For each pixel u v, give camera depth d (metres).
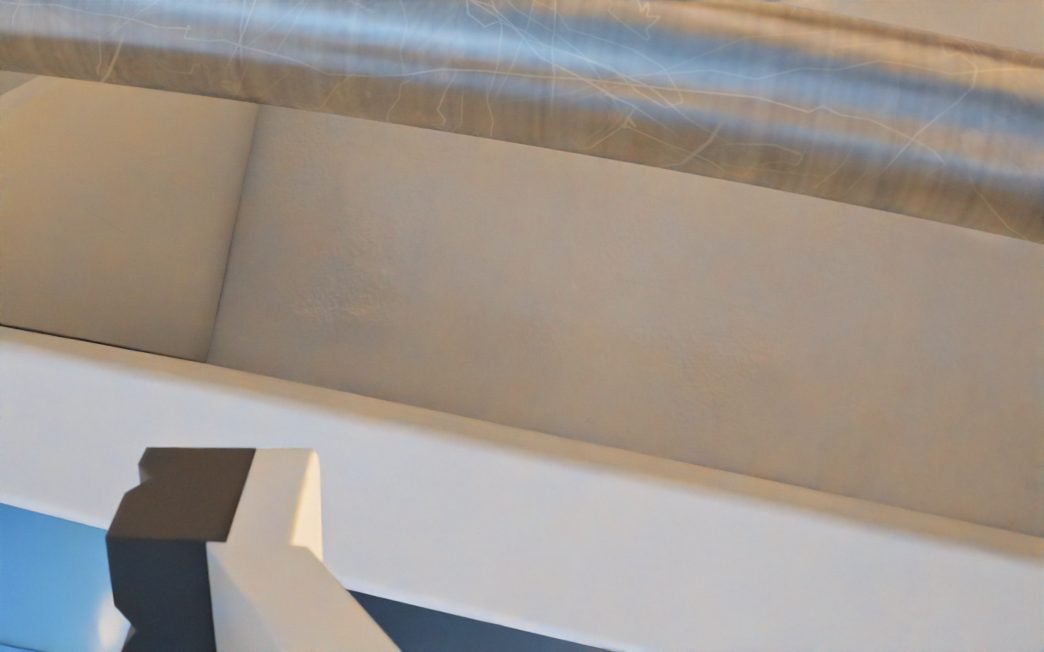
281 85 0.176
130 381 0.165
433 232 0.461
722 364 0.438
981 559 0.141
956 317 0.420
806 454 0.431
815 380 0.430
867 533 0.145
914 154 0.153
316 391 0.289
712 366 0.438
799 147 0.157
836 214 0.429
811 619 0.146
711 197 0.439
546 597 0.153
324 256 0.470
